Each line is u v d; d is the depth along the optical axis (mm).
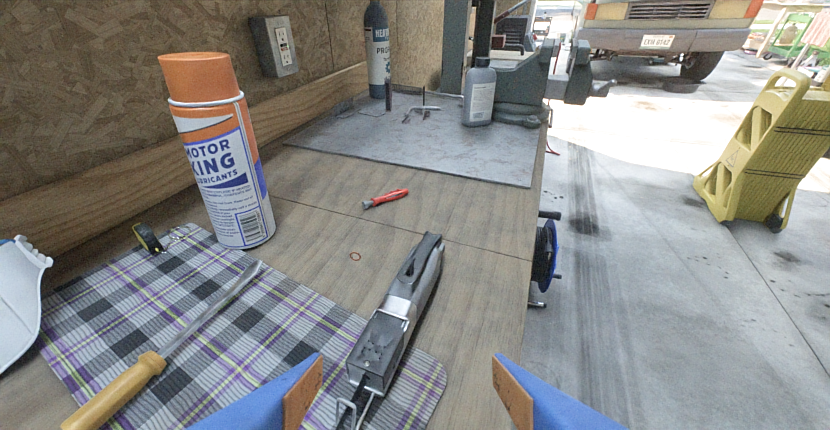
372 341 294
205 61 341
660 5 3958
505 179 602
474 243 465
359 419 269
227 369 314
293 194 585
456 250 454
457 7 1033
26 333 325
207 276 416
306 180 626
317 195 580
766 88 1789
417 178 624
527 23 2202
